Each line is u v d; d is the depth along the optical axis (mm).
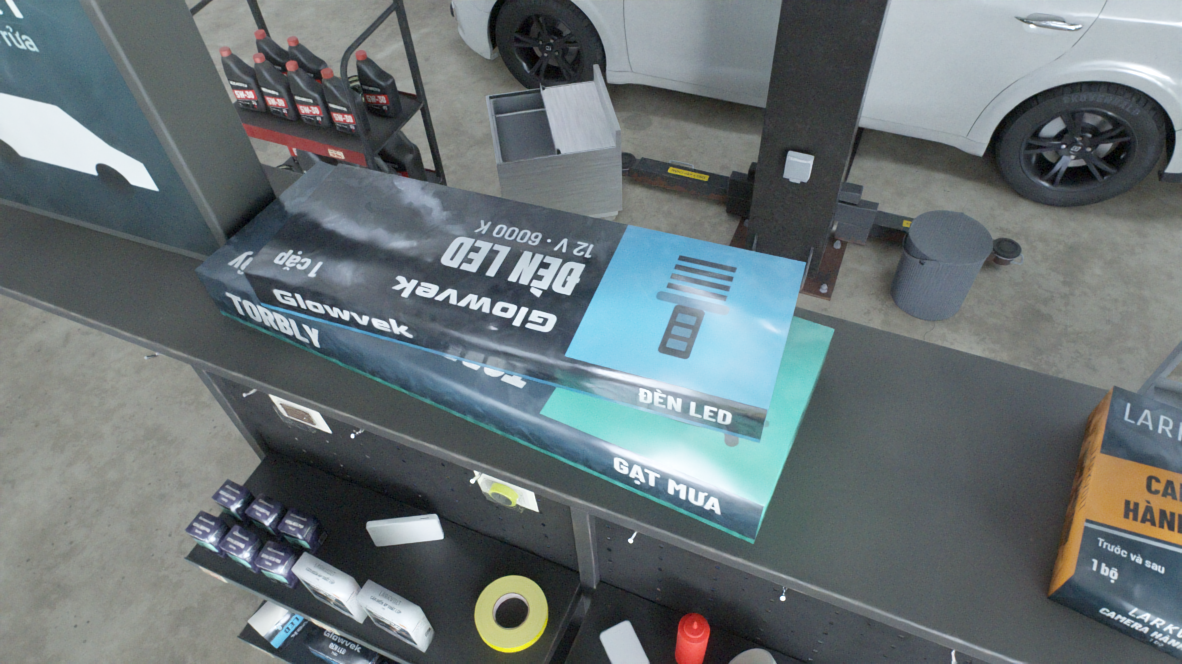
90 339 3324
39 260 921
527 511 1475
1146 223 3515
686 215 3679
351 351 759
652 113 4228
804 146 2887
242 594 2561
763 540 655
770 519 668
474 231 745
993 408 731
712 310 667
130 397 3112
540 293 688
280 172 1012
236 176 841
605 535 1410
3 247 939
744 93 3834
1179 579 570
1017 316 3193
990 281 3325
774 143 2930
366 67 2688
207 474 2865
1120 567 577
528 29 4247
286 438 1727
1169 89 3044
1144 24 2924
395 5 2566
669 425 652
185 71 745
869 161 3884
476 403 710
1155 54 2986
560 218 752
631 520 674
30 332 3365
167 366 3209
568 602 1563
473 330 663
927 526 657
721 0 3511
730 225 3622
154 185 819
